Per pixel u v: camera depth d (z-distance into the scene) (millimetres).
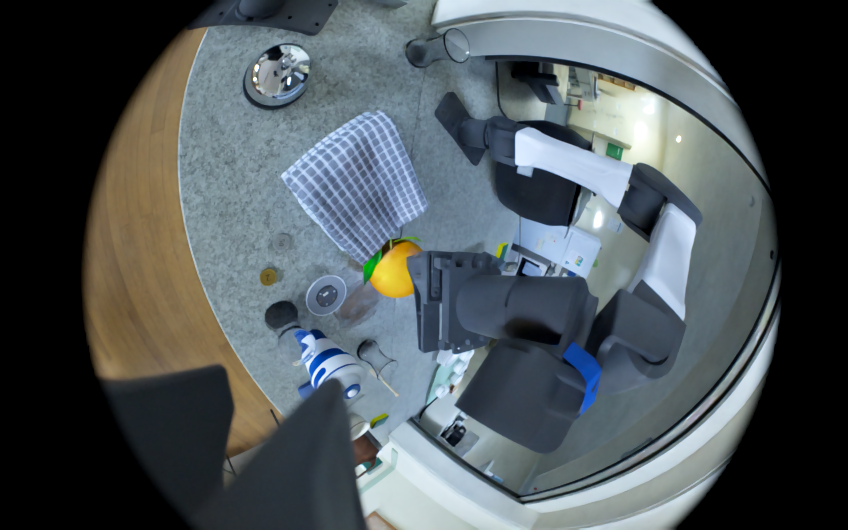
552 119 3165
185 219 125
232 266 199
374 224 285
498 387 104
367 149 217
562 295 120
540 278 146
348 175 215
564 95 487
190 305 638
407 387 844
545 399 96
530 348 111
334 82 184
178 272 542
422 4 157
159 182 309
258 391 1170
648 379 74
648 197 174
